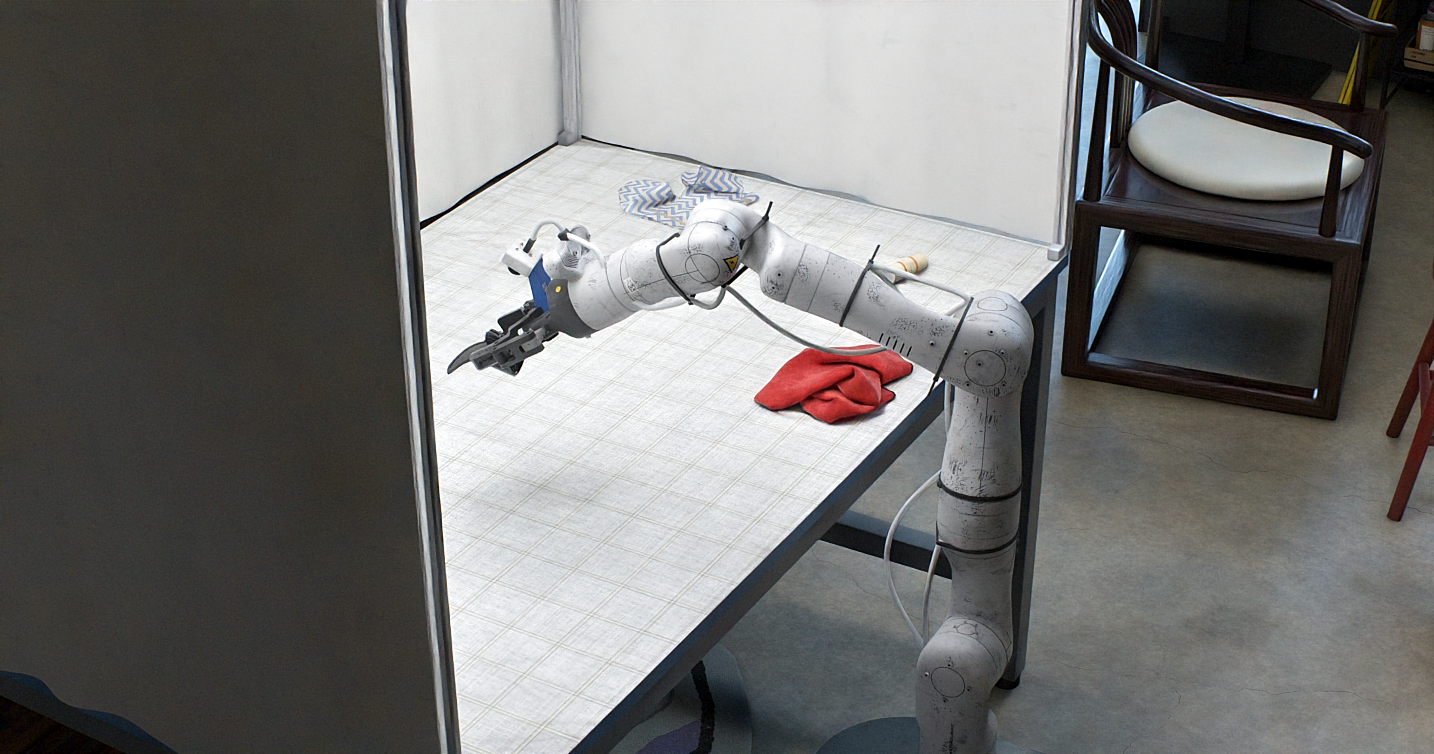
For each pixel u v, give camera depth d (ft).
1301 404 13.858
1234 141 14.284
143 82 5.787
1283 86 18.629
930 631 11.915
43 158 6.191
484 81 10.802
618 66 11.223
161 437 6.386
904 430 9.020
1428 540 12.630
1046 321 10.389
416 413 5.883
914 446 13.612
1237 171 13.891
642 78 11.184
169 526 6.550
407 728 6.401
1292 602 12.105
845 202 10.812
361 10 5.291
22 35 6.009
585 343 9.553
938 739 8.492
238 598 6.546
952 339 7.612
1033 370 10.510
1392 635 11.810
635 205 10.693
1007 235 16.234
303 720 6.709
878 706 11.340
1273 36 19.412
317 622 6.464
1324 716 11.197
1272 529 12.759
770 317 9.758
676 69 11.099
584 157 11.303
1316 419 13.871
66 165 6.151
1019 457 8.020
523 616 7.784
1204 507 12.977
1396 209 16.673
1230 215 13.584
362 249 5.636
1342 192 13.907
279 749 6.816
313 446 6.129
